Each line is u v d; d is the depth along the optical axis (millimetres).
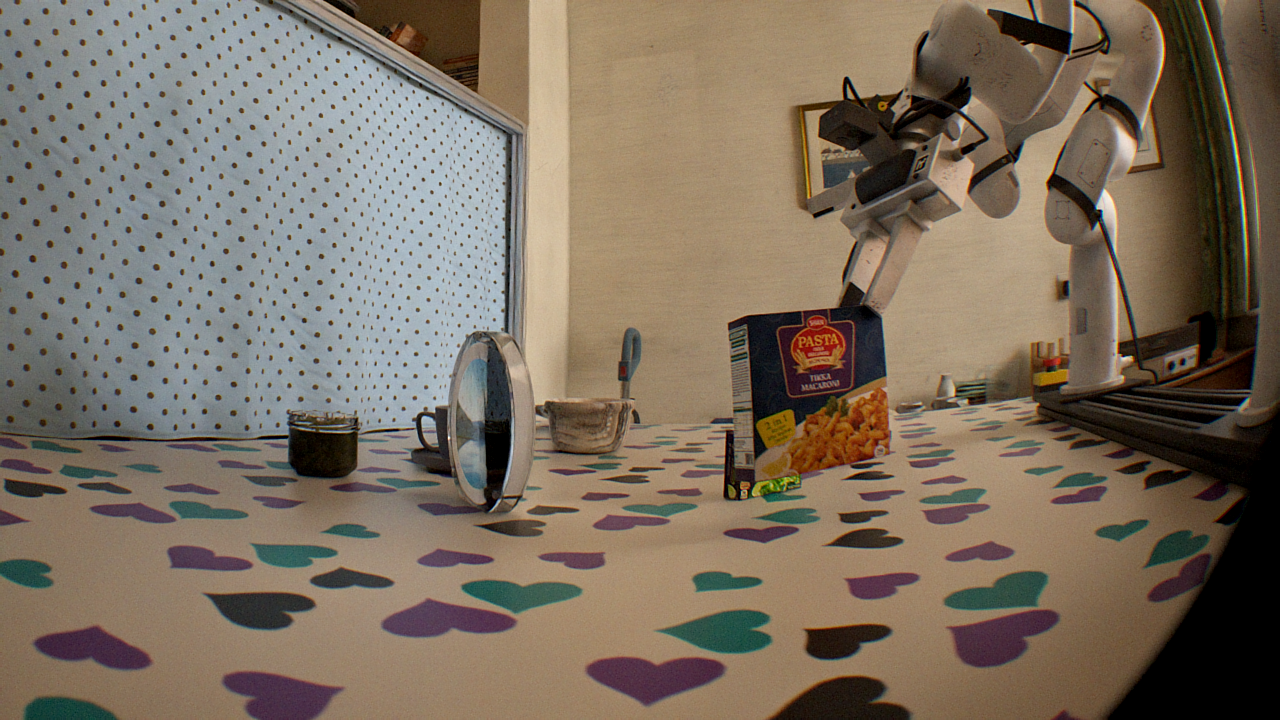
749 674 229
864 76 2230
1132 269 1553
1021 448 600
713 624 299
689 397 2282
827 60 2310
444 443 862
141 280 899
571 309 2569
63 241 781
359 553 448
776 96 2379
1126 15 637
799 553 408
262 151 1113
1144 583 141
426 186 1500
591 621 321
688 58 2574
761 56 2437
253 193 1090
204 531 451
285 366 1122
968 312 1875
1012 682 137
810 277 2182
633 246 2514
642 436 1249
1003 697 129
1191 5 1278
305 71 1231
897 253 527
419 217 1474
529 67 2482
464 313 1569
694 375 2294
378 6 3382
